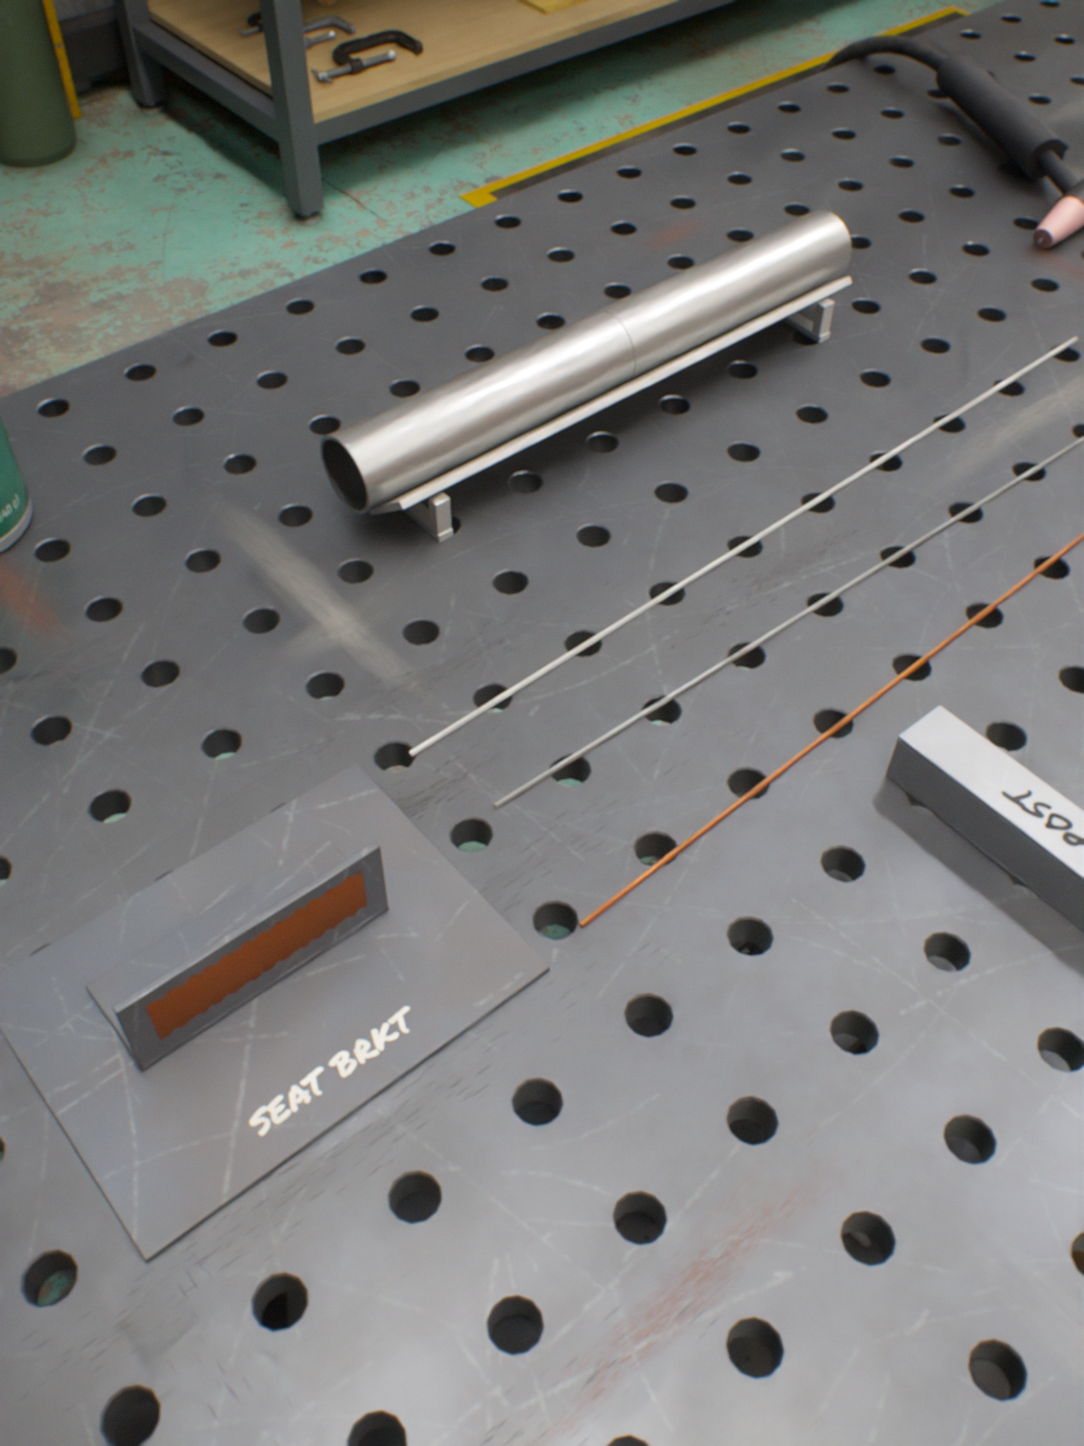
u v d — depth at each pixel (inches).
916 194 33.04
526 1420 14.80
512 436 24.93
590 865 19.71
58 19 107.01
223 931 18.62
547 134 107.46
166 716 21.51
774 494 25.35
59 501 24.97
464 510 24.93
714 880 19.56
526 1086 17.55
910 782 20.47
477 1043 17.80
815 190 33.10
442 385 24.21
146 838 19.93
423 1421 14.77
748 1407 14.91
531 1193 16.48
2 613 23.01
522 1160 16.76
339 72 95.40
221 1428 14.70
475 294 29.78
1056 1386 15.08
